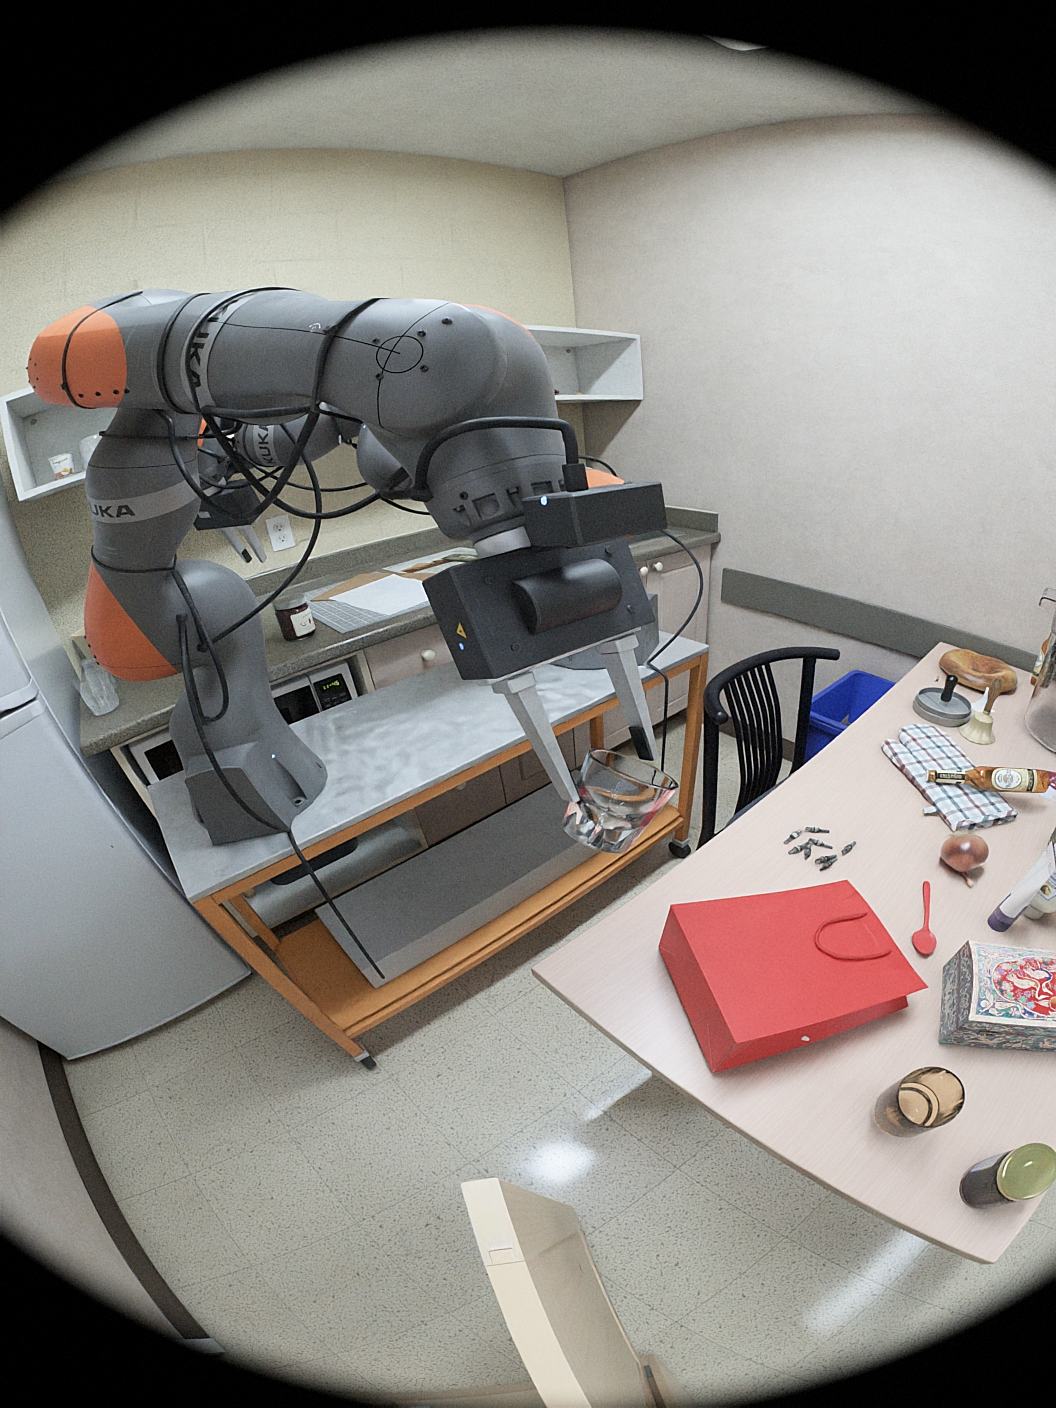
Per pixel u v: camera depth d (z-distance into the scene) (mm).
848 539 1503
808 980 515
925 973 574
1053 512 1005
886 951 545
